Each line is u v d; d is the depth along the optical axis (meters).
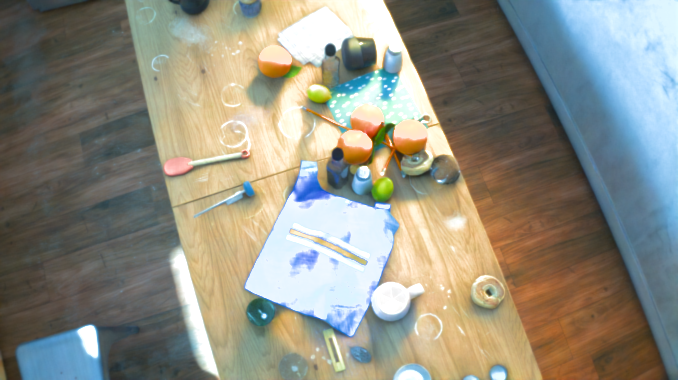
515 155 2.774
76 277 2.598
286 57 1.810
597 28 2.277
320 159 1.801
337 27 1.935
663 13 1.844
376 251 1.673
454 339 1.632
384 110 1.850
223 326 1.647
